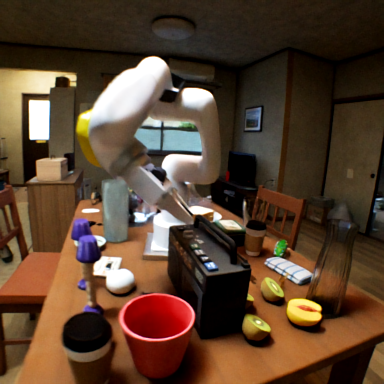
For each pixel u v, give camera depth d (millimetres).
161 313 389
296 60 3030
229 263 422
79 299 490
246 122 3997
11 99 4269
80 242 410
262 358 365
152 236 834
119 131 349
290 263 668
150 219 1066
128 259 694
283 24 2352
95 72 3506
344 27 2237
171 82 559
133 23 2564
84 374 269
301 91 3150
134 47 3336
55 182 1658
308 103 3227
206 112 549
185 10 2247
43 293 879
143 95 383
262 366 349
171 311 385
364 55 2791
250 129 3891
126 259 693
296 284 596
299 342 398
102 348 272
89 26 2617
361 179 2977
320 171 3544
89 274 428
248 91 3930
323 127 3399
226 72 4163
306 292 558
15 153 4498
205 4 2112
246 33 2680
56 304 463
